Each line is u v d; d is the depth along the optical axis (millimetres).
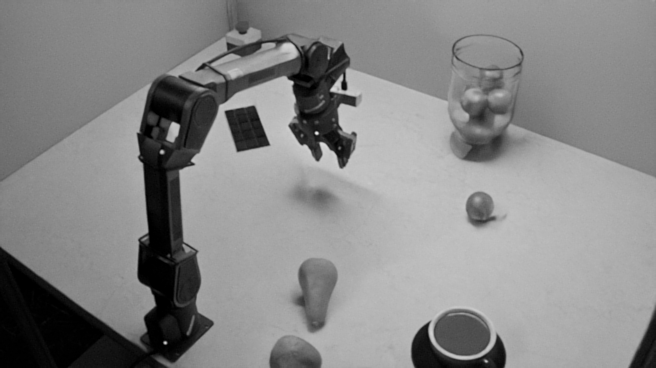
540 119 1507
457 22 1498
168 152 909
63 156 1506
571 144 1493
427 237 1288
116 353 1859
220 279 1217
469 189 1390
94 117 1616
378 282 1205
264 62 1033
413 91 1674
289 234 1302
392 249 1266
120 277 1222
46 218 1347
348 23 1683
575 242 1265
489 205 1286
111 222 1336
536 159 1461
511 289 1182
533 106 1500
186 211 1357
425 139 1523
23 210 1367
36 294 2328
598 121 1420
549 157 1466
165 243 989
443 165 1451
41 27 1391
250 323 1140
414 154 1482
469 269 1222
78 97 1551
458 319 1052
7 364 2093
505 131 1541
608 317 1123
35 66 1415
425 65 1616
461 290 1185
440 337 1026
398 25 1598
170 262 1016
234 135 1535
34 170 1469
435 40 1560
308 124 1225
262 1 1810
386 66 1688
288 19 1792
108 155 1504
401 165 1454
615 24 1280
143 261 1037
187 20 1764
